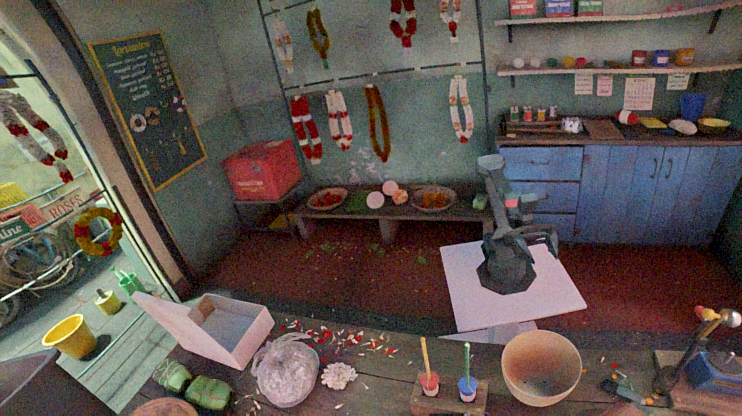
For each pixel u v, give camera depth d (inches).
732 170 57.90
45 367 32.66
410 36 84.03
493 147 94.03
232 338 40.85
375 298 82.85
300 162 118.76
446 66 79.33
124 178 75.37
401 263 92.62
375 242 103.34
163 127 85.51
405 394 31.11
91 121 65.73
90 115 65.37
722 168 58.41
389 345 36.68
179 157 91.76
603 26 67.02
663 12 58.64
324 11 86.49
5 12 52.20
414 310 77.18
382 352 36.02
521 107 85.22
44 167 120.03
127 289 92.26
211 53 100.28
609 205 72.76
